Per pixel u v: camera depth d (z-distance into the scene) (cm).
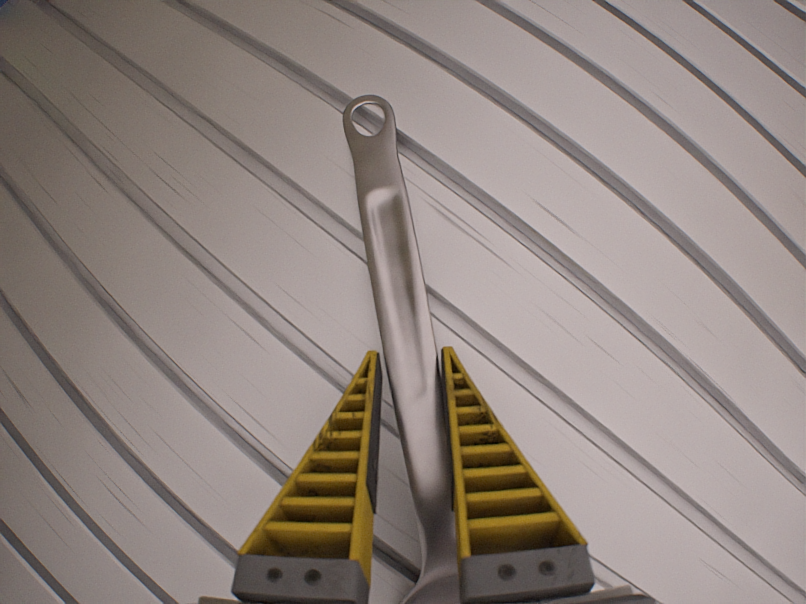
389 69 23.7
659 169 22.7
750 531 20.2
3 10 25.5
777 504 20.3
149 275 22.7
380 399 19.1
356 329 22.1
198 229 22.9
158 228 23.1
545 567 10.9
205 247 22.8
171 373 22.9
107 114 24.0
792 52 23.6
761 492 20.4
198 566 20.8
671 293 21.9
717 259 22.1
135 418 21.8
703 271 22.1
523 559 11.2
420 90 23.5
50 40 25.0
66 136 24.1
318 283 22.4
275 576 11.2
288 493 13.9
